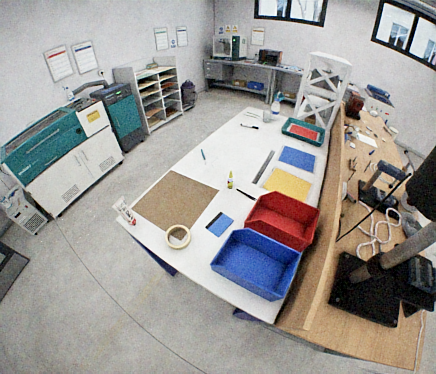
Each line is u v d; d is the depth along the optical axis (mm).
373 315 386
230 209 745
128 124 2281
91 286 1238
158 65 2715
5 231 1487
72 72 1671
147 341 992
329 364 807
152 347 965
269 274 555
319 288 345
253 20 2941
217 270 535
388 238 604
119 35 1923
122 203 584
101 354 862
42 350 735
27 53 1023
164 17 2323
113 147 2069
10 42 768
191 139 2714
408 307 376
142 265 1417
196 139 2711
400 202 740
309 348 926
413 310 361
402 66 1900
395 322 344
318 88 1168
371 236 608
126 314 1119
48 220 1658
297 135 1095
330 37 2422
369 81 2555
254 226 616
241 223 699
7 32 667
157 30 2391
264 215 718
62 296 1125
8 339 660
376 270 348
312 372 791
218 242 645
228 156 984
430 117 2044
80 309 1082
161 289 1285
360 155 1027
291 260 535
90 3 1257
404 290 280
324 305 466
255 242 580
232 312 1170
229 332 1066
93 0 1257
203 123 3072
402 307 390
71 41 1410
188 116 3292
